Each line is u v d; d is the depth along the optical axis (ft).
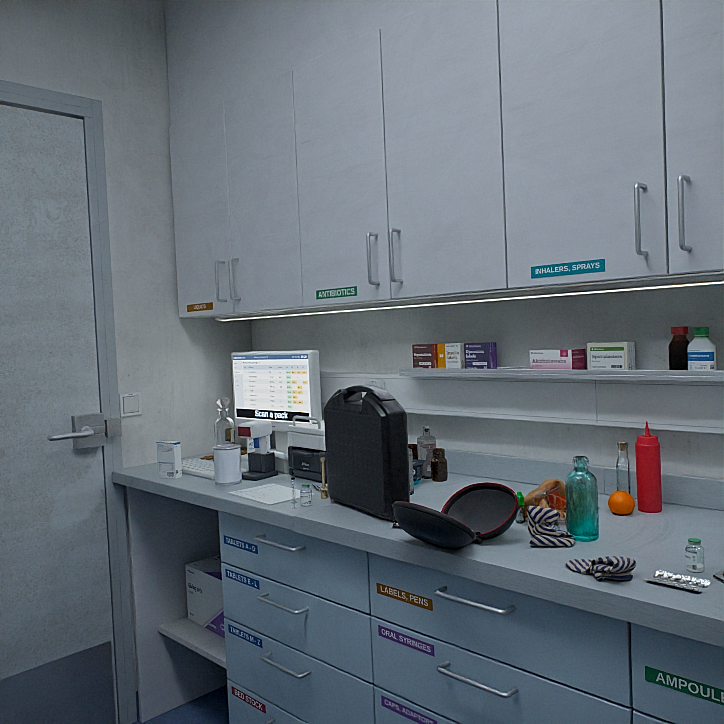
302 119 6.644
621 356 5.443
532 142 4.929
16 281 7.164
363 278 6.194
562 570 4.071
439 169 5.525
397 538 4.839
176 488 6.858
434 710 4.765
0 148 7.058
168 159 8.439
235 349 9.119
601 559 3.900
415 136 5.678
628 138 4.445
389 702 5.067
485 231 5.253
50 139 7.406
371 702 5.204
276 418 8.109
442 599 4.655
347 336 7.993
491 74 5.134
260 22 7.110
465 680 4.397
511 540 4.683
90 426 7.606
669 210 4.292
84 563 7.657
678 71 4.206
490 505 4.951
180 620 8.319
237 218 7.481
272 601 5.823
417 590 4.810
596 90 4.575
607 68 4.514
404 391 7.195
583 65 4.628
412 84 5.668
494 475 6.584
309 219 6.659
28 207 7.248
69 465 7.543
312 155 6.574
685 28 4.163
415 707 4.889
